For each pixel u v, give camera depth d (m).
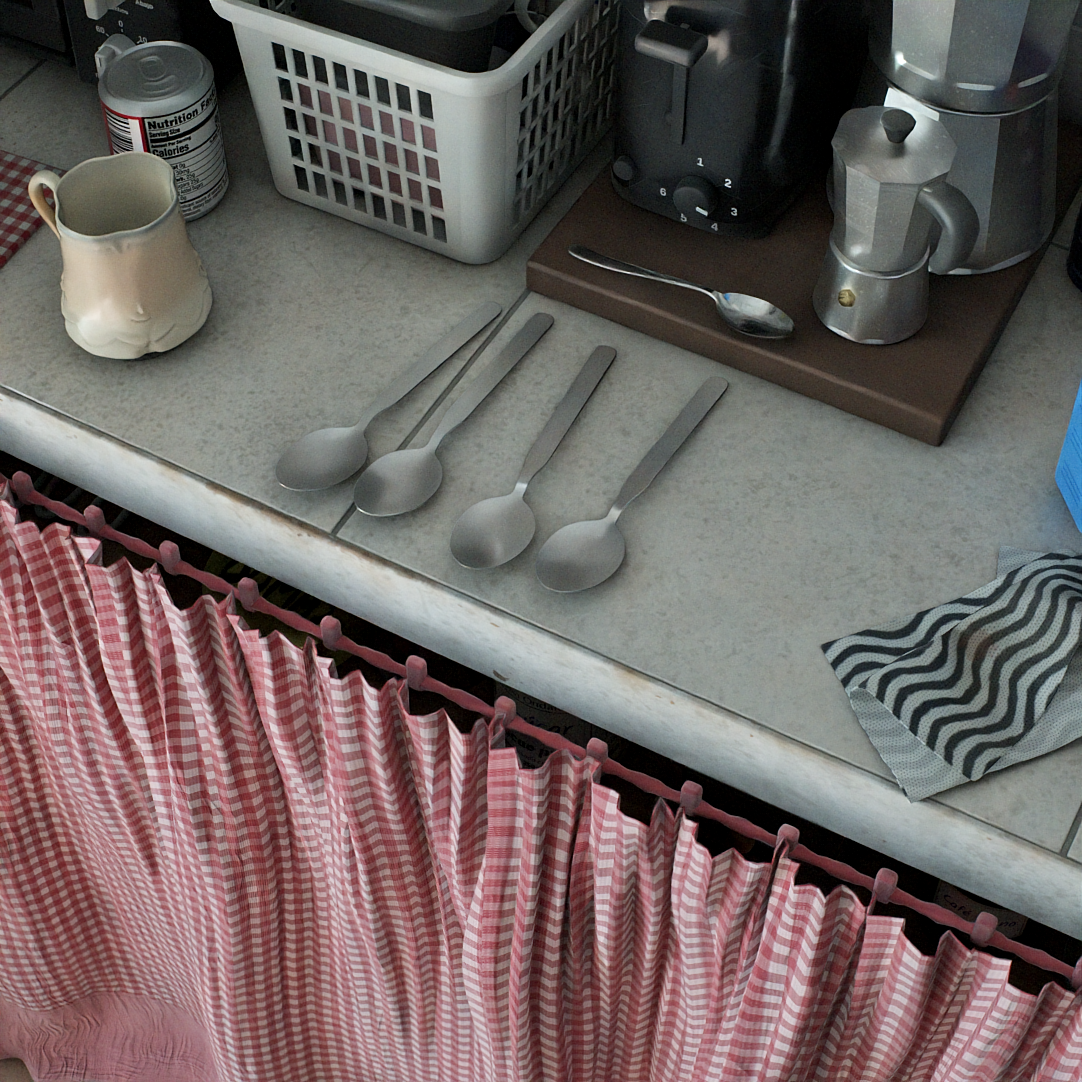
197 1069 1.665
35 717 1.265
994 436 1.025
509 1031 1.135
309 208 1.146
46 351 1.072
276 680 1.026
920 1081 1.034
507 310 1.089
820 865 0.928
